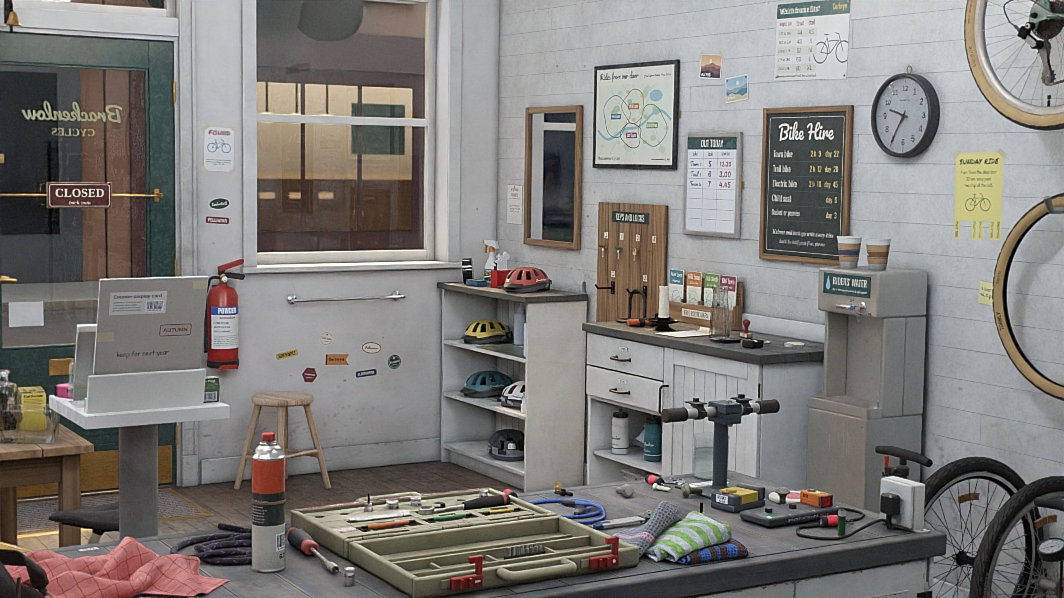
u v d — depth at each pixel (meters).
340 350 7.669
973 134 5.211
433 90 7.967
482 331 7.893
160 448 7.232
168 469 7.261
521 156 7.827
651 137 6.807
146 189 7.102
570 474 7.350
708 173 6.459
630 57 6.953
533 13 7.675
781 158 6.052
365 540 2.671
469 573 2.486
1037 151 4.981
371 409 7.788
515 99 7.860
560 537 2.818
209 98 7.207
